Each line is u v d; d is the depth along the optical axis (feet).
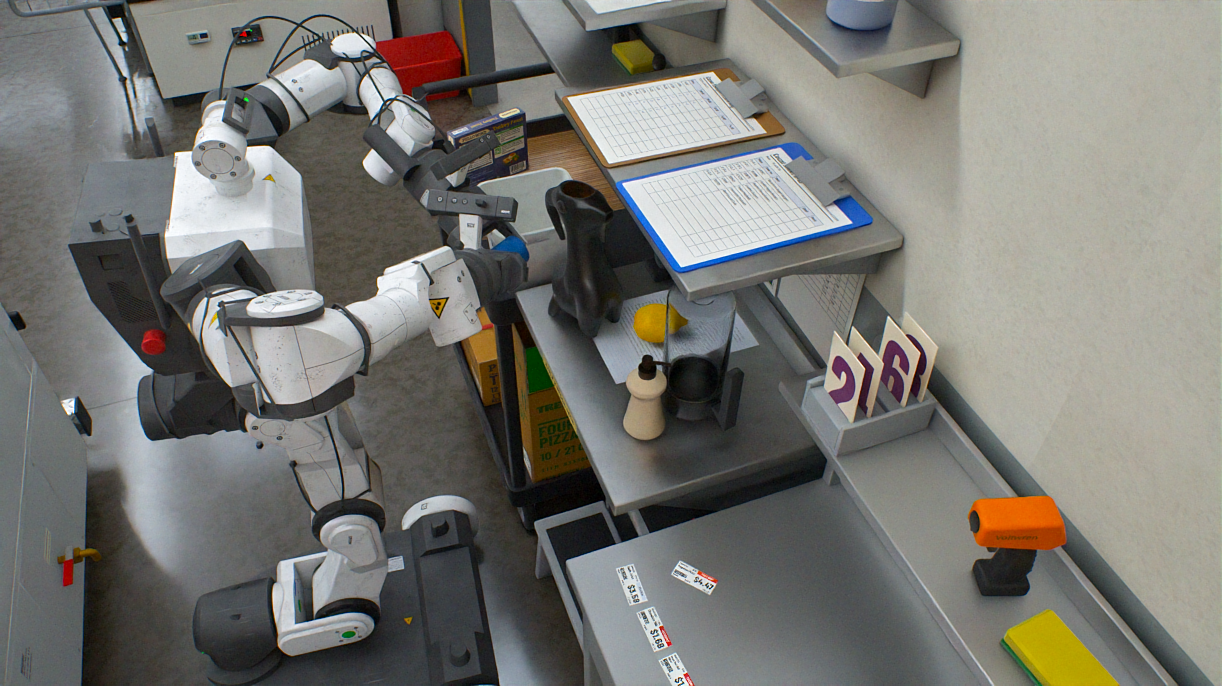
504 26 15.618
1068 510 3.783
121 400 9.564
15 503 6.643
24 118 13.445
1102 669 3.437
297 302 3.170
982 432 4.193
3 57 14.739
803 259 4.253
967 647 3.602
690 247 4.293
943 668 4.575
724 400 5.079
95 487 8.778
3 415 6.839
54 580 6.995
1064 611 3.714
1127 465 3.424
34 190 12.181
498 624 7.798
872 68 3.620
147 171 4.475
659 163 4.803
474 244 4.282
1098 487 3.591
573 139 8.084
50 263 11.121
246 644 6.626
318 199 12.080
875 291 4.742
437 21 14.508
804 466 5.647
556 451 7.805
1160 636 3.477
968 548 3.921
